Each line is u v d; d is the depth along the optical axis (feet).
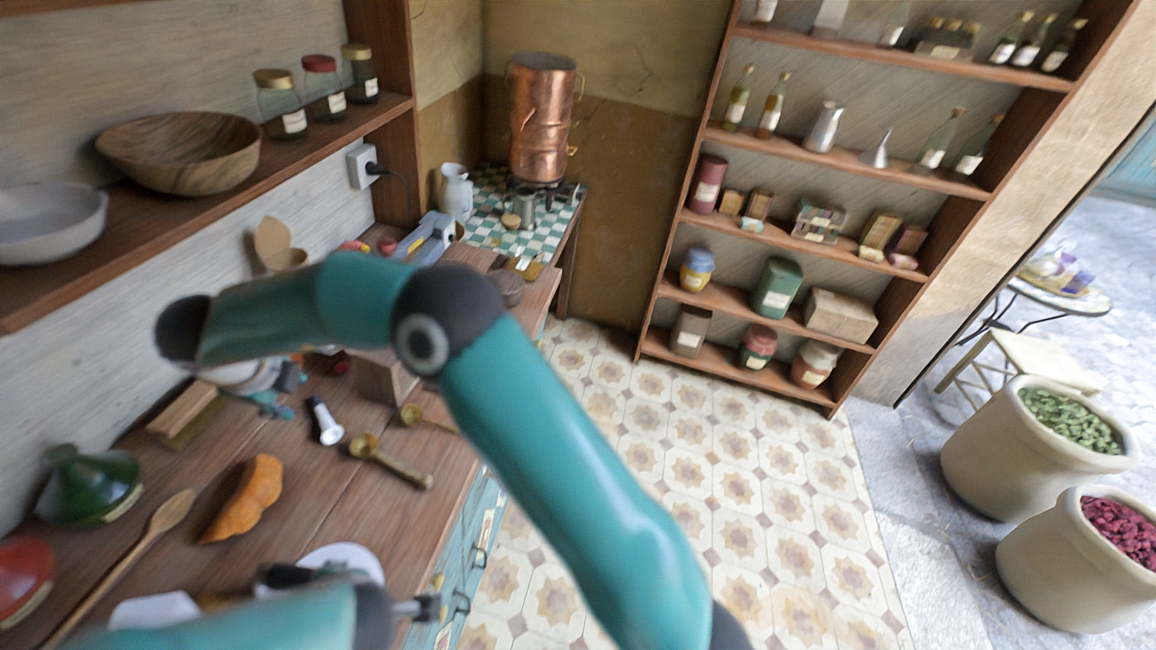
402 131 3.823
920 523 5.938
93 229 1.770
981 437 5.938
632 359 7.510
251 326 1.252
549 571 4.975
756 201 5.844
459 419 1.097
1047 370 6.366
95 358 2.337
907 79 4.937
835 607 5.045
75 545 2.166
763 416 6.932
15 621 1.877
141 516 2.282
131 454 2.309
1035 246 5.546
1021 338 6.853
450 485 2.577
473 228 5.457
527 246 5.301
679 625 1.081
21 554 1.909
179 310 1.391
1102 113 4.743
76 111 2.040
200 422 2.685
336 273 1.152
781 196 5.955
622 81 5.745
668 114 5.813
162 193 2.211
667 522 1.161
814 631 4.844
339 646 0.888
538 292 3.940
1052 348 6.761
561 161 5.713
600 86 5.849
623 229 6.888
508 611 4.649
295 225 3.435
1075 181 5.109
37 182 1.971
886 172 4.964
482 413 1.066
